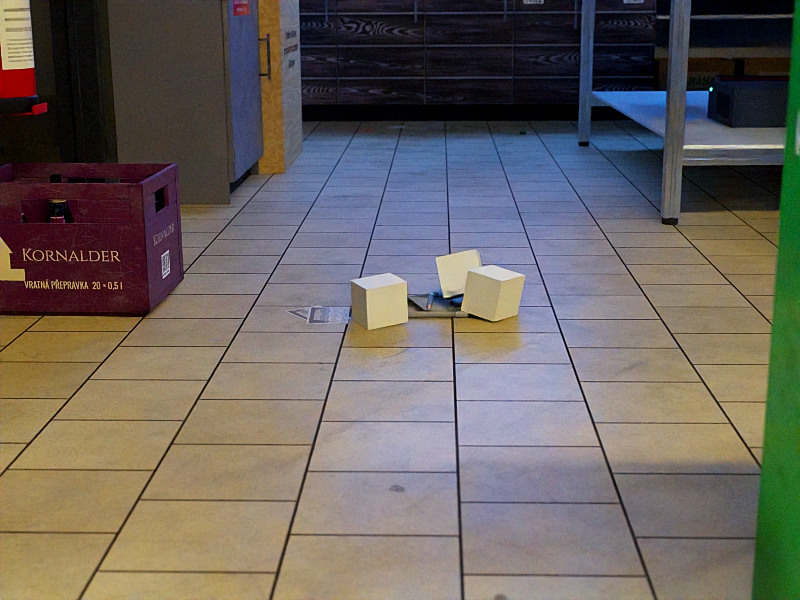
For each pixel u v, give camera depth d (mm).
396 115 6359
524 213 3721
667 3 6558
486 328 2460
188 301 2690
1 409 2000
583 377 2146
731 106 3879
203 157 3872
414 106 6344
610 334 2412
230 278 2903
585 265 3015
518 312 2580
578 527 1548
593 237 3354
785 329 1184
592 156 4978
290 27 4744
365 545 1502
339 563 1455
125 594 1383
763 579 1262
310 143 5462
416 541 1512
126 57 3801
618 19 6160
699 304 2636
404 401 2026
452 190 4156
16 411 1990
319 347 2336
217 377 2159
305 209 3813
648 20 6157
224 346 2347
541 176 4454
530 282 2844
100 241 2519
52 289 2552
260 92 4441
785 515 1182
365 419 1943
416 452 1803
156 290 2604
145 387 2107
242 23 4033
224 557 1472
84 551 1490
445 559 1463
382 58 6248
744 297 2693
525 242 3294
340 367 2212
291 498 1642
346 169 4661
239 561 1462
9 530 1550
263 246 3264
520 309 2604
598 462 1760
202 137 3856
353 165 4766
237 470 1739
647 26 6164
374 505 1618
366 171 4606
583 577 1416
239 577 1422
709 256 3107
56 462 1773
